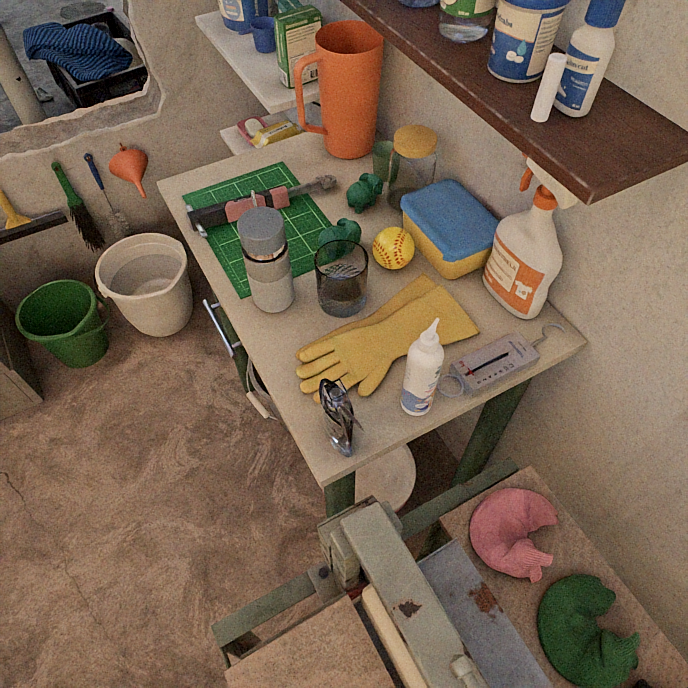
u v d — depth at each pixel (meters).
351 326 0.873
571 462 1.046
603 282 0.782
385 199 1.049
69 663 1.290
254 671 0.584
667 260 0.673
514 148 0.833
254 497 1.514
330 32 1.008
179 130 1.651
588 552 0.731
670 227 0.650
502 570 0.700
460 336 0.845
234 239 0.987
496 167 0.889
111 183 1.669
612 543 1.034
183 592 1.376
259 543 1.443
